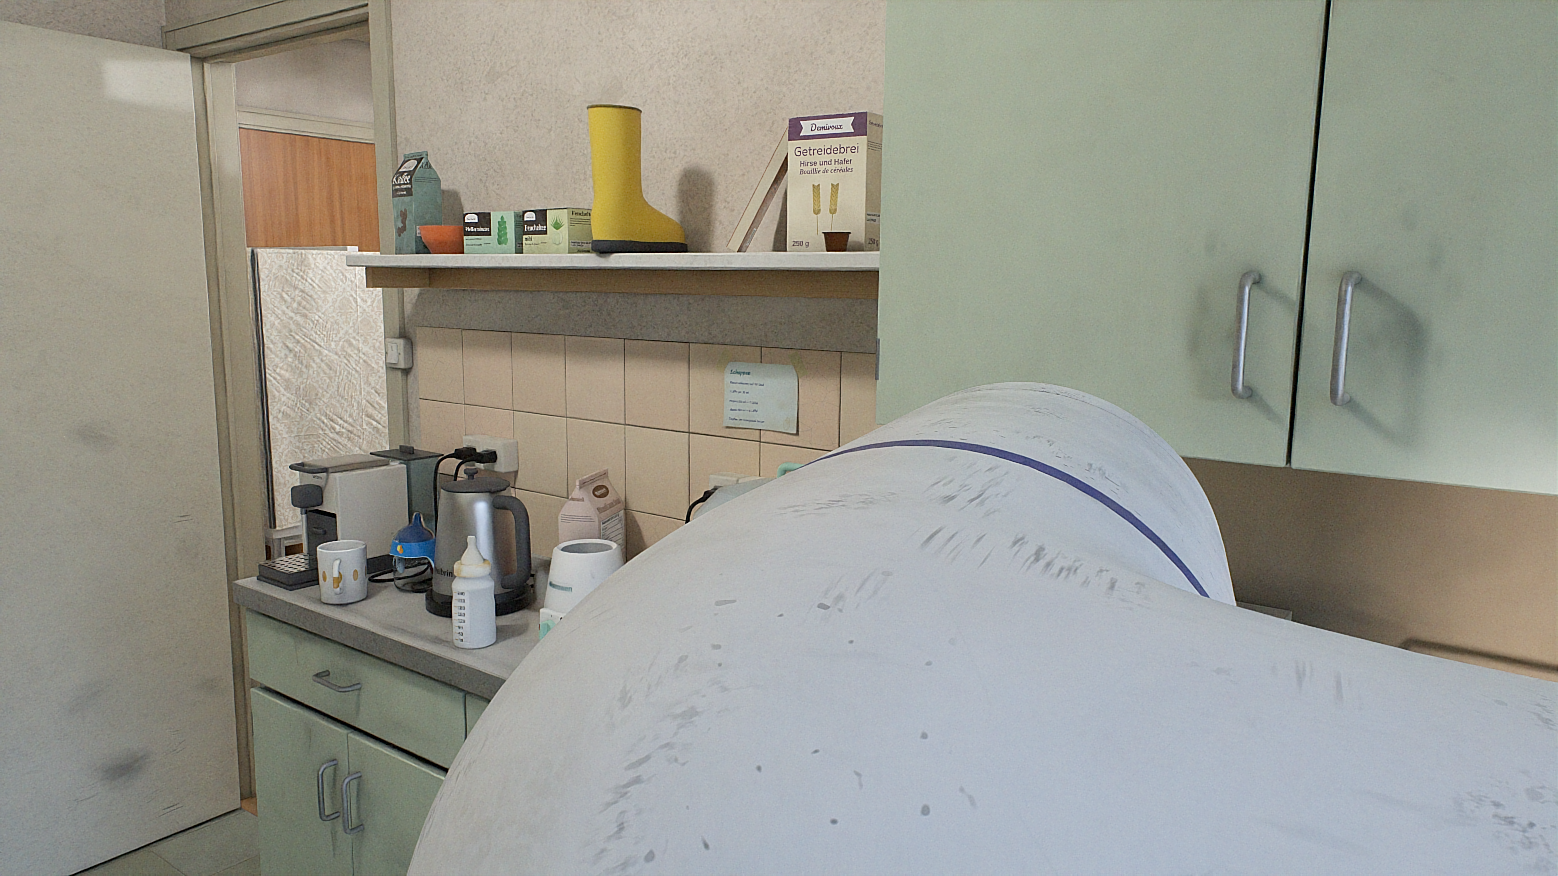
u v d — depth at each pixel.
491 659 1.598
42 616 2.532
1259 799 0.098
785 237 1.648
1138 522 0.192
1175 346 0.948
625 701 0.118
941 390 1.094
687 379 1.796
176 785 2.824
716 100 1.700
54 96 2.454
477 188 2.081
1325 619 1.225
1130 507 0.199
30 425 2.475
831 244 1.398
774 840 0.100
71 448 2.547
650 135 1.794
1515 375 0.802
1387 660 0.119
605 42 1.832
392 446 2.334
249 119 4.057
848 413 1.606
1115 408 0.313
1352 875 0.092
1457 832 0.095
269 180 4.151
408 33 2.157
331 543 1.898
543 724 0.123
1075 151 0.983
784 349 1.666
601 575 1.639
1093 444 0.239
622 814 0.108
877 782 0.102
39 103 2.432
